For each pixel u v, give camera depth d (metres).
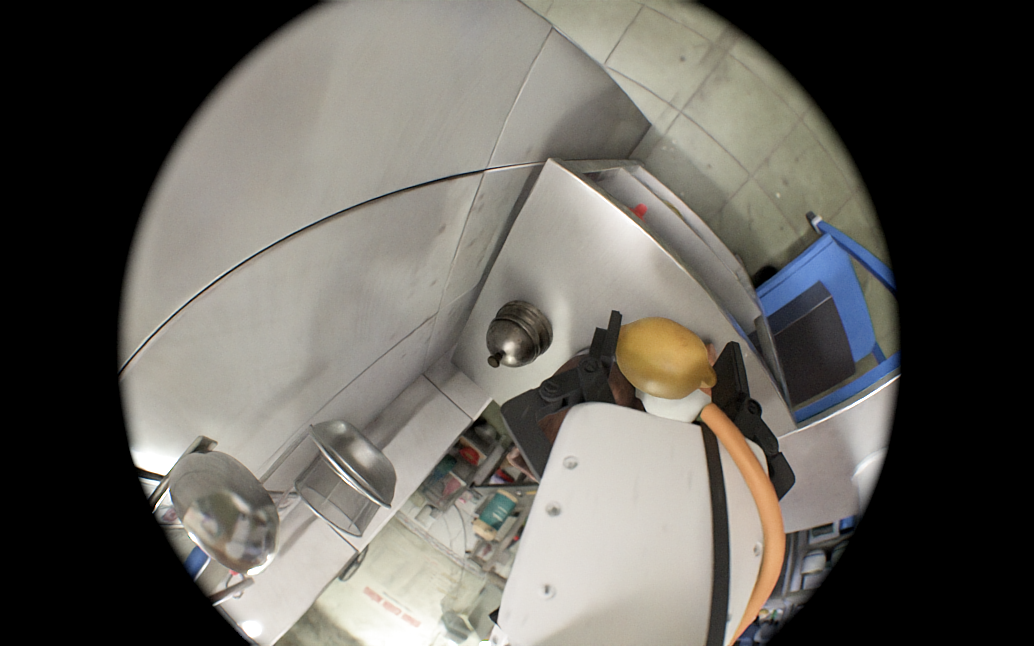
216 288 0.085
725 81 0.355
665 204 0.429
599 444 0.092
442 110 0.132
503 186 0.288
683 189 0.677
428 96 0.114
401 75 0.088
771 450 0.083
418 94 0.108
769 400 0.242
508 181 0.287
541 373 0.475
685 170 0.633
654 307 0.285
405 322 0.349
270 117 0.055
